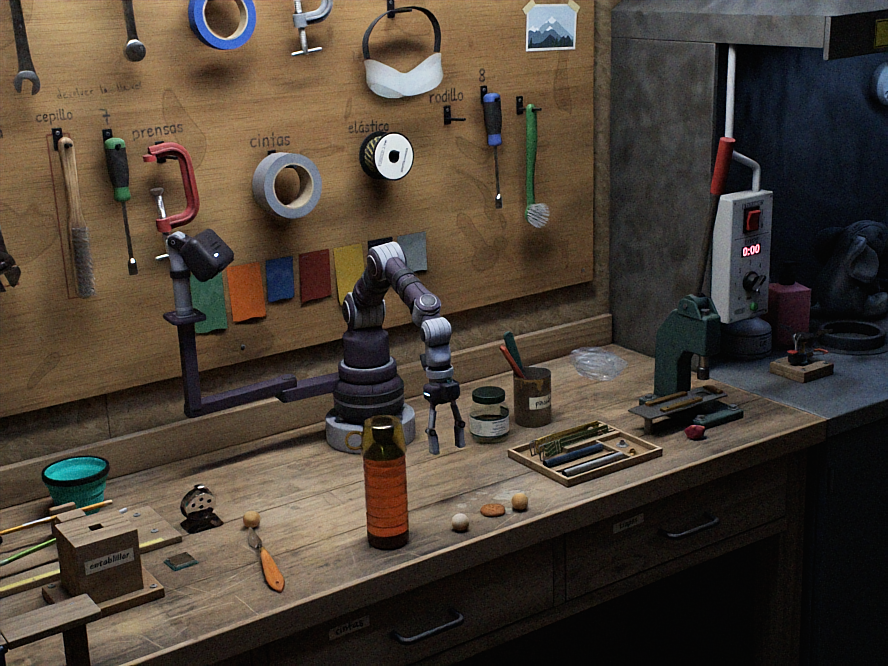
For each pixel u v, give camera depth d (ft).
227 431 7.823
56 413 7.257
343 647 6.245
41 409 7.203
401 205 8.166
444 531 6.633
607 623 9.809
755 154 9.968
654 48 8.572
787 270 9.247
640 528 7.262
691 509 7.472
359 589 6.170
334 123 7.759
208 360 7.640
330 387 7.723
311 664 6.158
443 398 6.725
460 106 8.252
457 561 6.486
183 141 7.243
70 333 7.126
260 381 7.949
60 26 6.731
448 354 6.714
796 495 8.090
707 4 8.211
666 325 8.058
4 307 6.893
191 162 7.147
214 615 5.920
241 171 7.483
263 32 7.369
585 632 10.136
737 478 7.642
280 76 7.489
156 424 7.617
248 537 6.667
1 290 6.705
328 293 7.997
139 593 6.045
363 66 7.785
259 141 7.504
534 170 8.553
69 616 5.319
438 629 6.396
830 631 8.484
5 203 6.773
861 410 8.101
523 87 8.503
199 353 7.596
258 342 7.803
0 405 7.002
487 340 8.905
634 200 9.019
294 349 7.960
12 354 6.974
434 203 8.308
